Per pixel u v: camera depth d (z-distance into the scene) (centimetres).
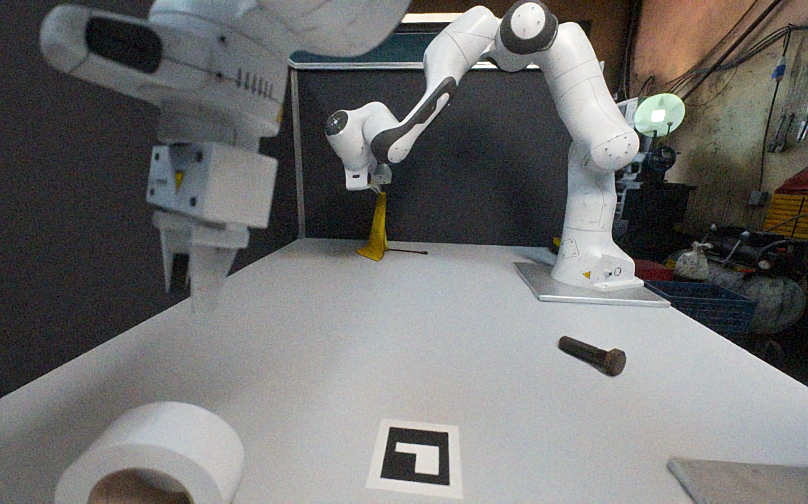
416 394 45.9
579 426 40.8
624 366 51.5
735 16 275.1
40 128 46.7
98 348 55.4
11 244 44.0
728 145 276.5
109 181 57.0
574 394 46.6
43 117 47.0
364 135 86.6
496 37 79.5
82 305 53.4
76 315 52.6
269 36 22.4
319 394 45.5
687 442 38.8
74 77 50.8
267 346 57.1
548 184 127.4
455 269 102.1
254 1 20.2
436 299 78.8
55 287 49.5
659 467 35.4
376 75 123.8
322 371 50.6
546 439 38.8
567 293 80.4
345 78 125.0
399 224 136.5
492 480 33.5
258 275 92.9
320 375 49.6
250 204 21.5
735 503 30.2
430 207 133.6
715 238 203.5
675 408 44.3
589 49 75.5
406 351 56.5
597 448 37.7
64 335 51.0
